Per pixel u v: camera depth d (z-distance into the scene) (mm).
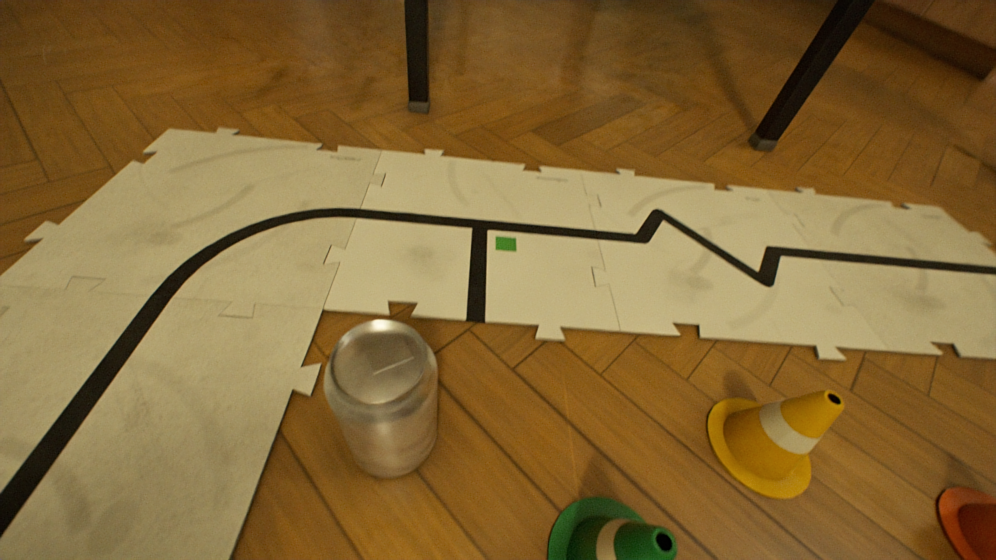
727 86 928
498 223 500
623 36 1106
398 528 276
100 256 399
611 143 682
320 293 397
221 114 611
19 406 298
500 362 372
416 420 232
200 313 368
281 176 517
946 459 354
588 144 671
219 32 823
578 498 301
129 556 247
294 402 326
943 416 384
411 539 272
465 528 280
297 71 739
